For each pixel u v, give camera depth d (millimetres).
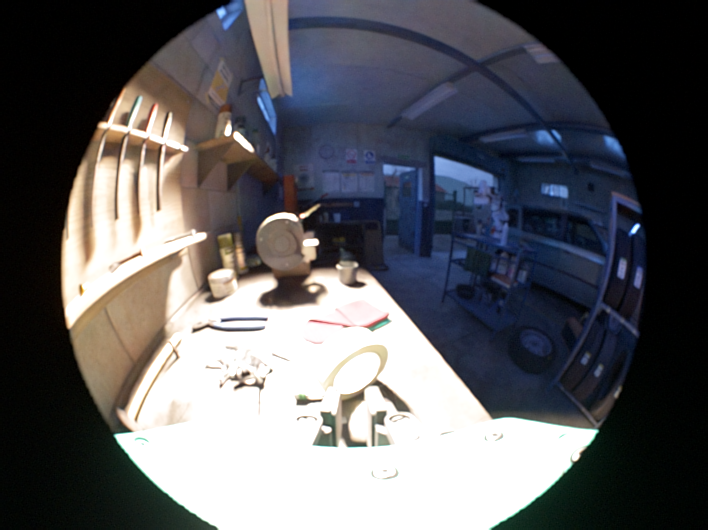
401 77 1307
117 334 113
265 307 495
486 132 2457
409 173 3952
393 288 2577
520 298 1991
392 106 2140
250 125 976
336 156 2983
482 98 1335
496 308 1583
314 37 578
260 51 316
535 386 705
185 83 165
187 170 408
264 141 1442
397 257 4042
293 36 507
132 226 183
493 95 1145
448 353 1325
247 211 1160
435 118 2435
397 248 4847
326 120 2575
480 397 843
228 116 442
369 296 563
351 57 948
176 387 175
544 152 2155
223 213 774
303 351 339
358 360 320
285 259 594
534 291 2118
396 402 227
